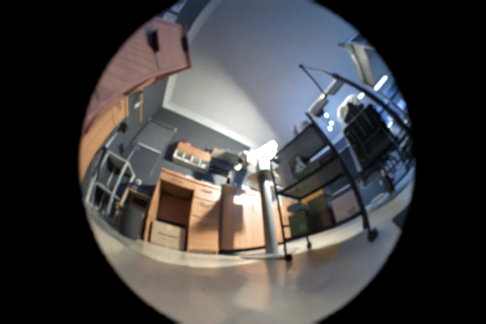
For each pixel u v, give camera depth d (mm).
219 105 2321
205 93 2042
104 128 252
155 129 1554
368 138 706
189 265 367
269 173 1270
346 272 102
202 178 1778
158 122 1626
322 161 580
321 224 421
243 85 1994
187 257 532
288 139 3248
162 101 1781
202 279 234
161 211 1035
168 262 304
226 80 1875
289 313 55
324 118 2590
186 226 1072
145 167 1176
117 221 510
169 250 578
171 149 1645
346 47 226
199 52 1293
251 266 465
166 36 136
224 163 2285
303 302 76
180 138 1887
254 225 1433
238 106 2386
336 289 65
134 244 295
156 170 1292
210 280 239
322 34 804
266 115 2605
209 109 2369
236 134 3005
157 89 1302
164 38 134
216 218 1081
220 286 201
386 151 532
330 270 165
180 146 1603
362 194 1915
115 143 696
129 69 82
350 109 840
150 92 1131
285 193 778
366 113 663
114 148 695
